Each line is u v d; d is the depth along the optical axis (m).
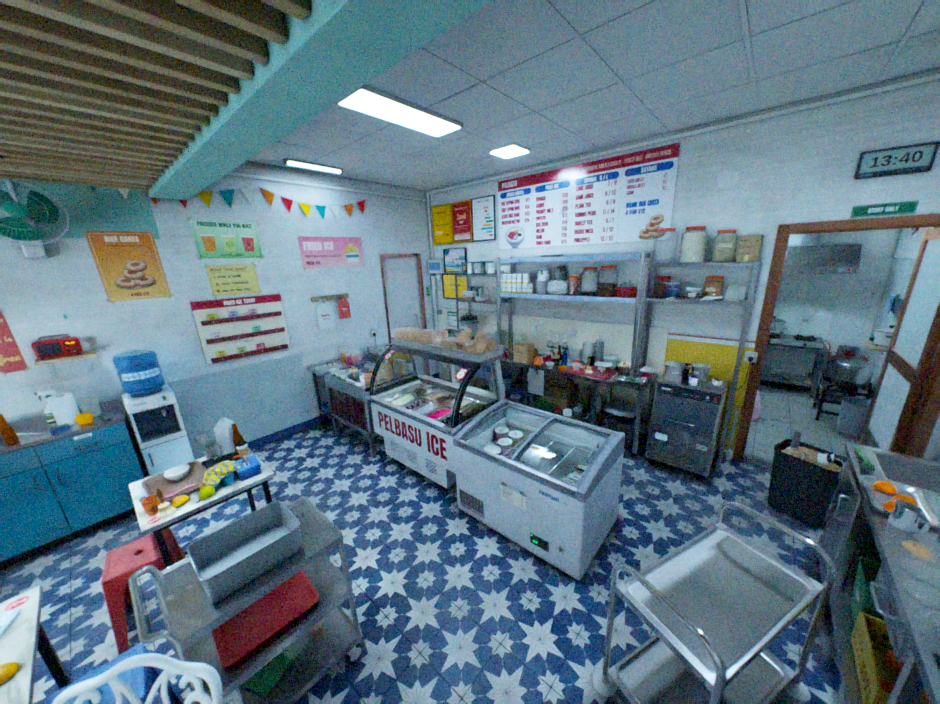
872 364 3.724
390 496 2.945
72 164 2.109
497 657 1.726
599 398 3.903
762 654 1.516
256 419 3.785
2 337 2.433
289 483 3.174
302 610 1.508
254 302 3.587
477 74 1.951
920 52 1.897
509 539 2.448
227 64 1.131
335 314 4.298
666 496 2.820
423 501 2.869
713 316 3.119
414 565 2.267
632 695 1.383
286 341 3.890
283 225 3.695
